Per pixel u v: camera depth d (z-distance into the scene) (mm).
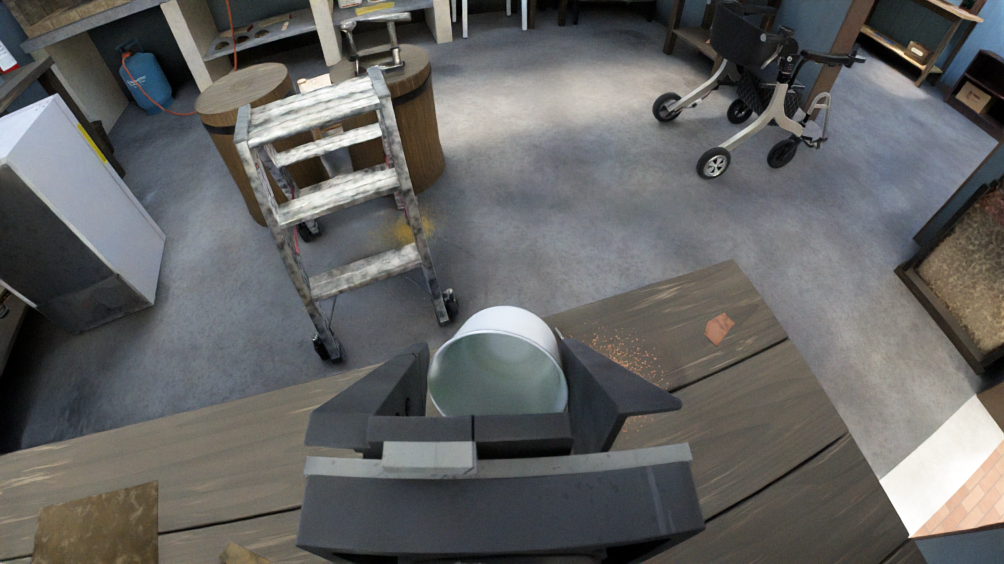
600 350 505
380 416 101
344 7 2743
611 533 85
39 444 1088
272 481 397
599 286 1596
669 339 514
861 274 1648
